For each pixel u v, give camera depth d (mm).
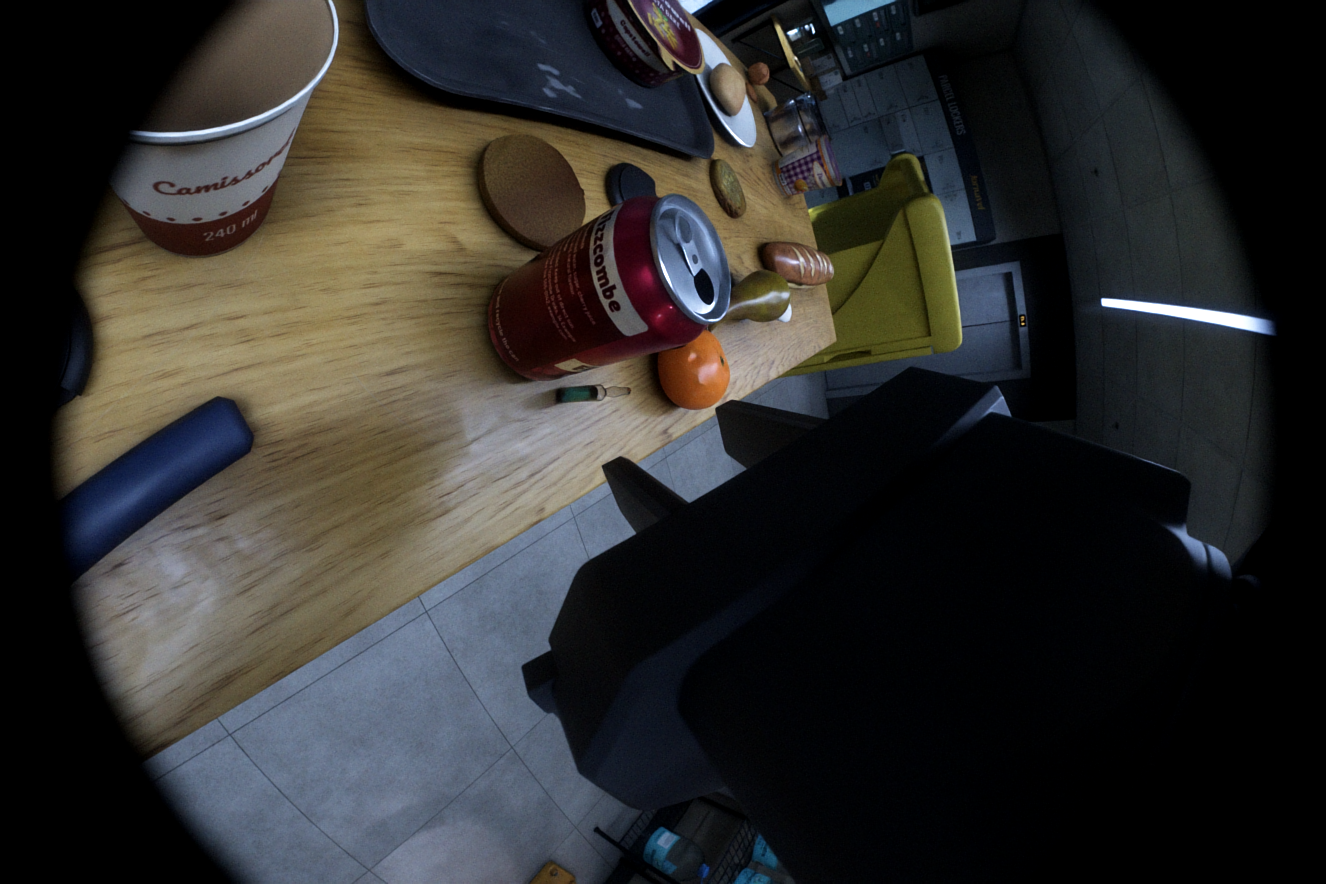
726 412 134
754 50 2182
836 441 70
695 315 142
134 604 69
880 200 1604
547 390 232
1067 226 2228
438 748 900
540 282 158
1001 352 3121
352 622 136
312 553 127
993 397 68
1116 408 1933
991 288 2992
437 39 159
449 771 908
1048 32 1331
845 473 61
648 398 307
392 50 126
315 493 131
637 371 299
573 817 1227
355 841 641
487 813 967
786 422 107
